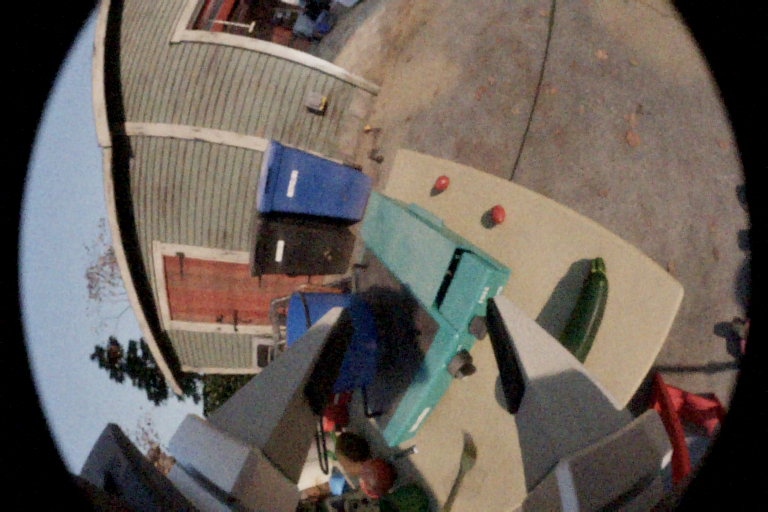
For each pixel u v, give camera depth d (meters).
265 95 1.612
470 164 1.174
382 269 0.402
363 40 2.682
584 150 0.654
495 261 0.273
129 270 1.388
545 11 0.642
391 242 0.367
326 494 1.600
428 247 0.299
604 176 0.589
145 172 1.225
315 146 2.081
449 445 0.329
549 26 0.656
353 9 3.549
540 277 0.249
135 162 1.116
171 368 2.098
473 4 1.065
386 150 1.881
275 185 1.528
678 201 0.297
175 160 1.387
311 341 0.060
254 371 2.836
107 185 0.872
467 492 0.276
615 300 0.164
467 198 0.354
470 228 0.347
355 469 0.466
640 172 0.445
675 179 0.297
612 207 0.569
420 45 1.574
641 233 0.462
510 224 0.290
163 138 1.224
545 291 0.242
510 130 0.960
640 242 0.467
